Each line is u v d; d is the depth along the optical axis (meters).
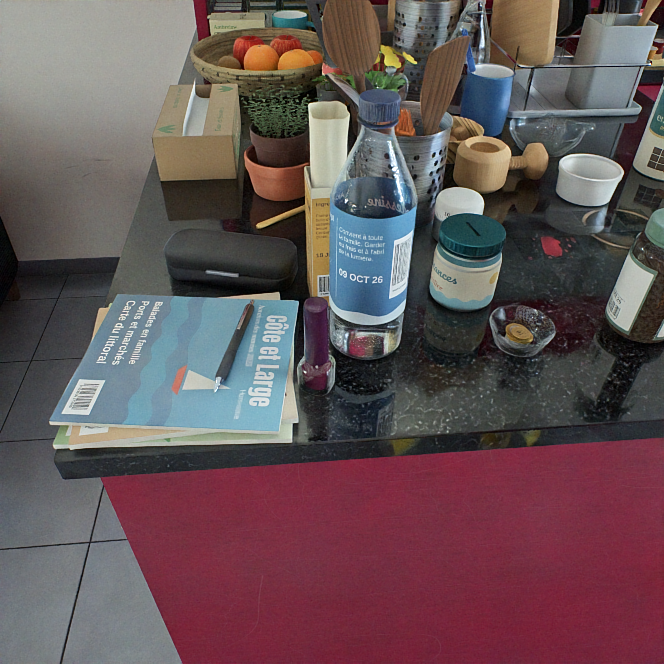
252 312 0.618
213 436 0.513
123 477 0.547
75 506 1.485
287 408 0.530
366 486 0.595
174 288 0.686
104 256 2.213
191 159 0.874
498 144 0.865
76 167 1.972
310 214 0.586
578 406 0.553
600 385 0.574
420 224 0.794
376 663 0.933
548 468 0.605
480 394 0.563
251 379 0.550
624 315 0.603
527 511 0.659
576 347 0.616
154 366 0.562
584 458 0.598
